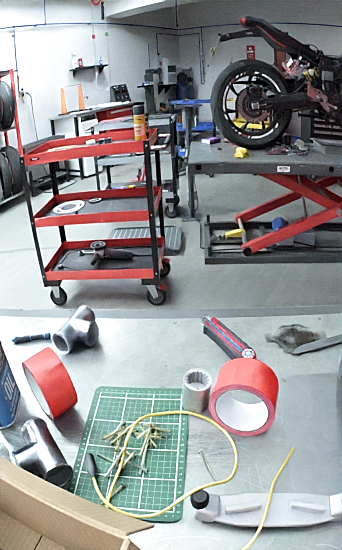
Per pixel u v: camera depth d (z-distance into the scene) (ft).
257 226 9.856
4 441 1.694
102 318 2.653
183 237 9.720
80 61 15.723
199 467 1.576
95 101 17.831
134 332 2.487
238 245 9.125
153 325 2.542
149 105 20.750
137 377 2.120
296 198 9.363
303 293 7.115
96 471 1.536
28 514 1.113
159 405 1.915
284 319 2.489
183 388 1.843
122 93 18.490
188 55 22.555
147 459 1.620
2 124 12.089
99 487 1.485
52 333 2.515
